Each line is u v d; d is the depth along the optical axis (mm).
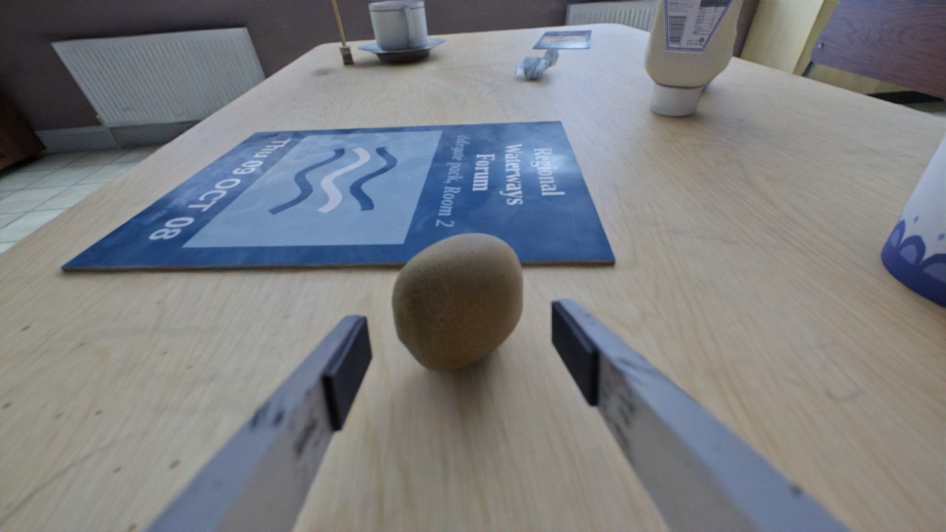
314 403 69
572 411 124
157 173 301
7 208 1931
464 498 105
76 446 123
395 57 619
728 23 291
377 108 414
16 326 169
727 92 397
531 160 276
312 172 279
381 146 314
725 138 299
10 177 2265
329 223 220
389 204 235
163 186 280
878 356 134
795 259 178
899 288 160
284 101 459
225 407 131
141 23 2195
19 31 2159
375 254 194
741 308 156
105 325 167
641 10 2333
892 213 205
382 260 189
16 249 221
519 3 2323
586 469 109
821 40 903
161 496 109
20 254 216
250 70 2325
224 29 2206
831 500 100
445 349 114
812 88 394
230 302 174
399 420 124
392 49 617
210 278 189
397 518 102
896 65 757
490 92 443
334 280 183
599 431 118
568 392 129
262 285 183
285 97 475
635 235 200
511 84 468
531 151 290
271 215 231
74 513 107
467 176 261
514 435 118
